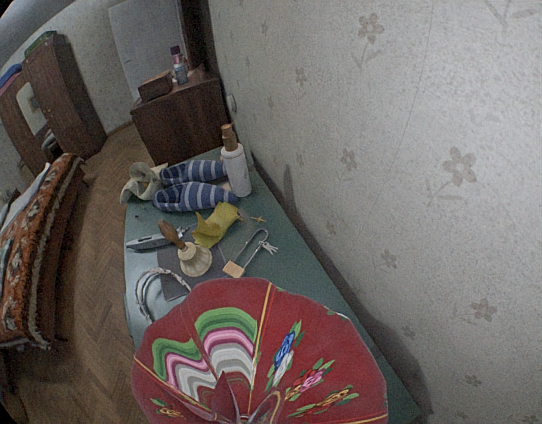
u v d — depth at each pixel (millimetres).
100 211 1213
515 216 77
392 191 210
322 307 244
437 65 93
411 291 228
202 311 229
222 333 207
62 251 946
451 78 89
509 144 68
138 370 164
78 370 420
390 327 306
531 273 61
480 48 52
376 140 200
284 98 347
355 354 187
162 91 642
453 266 152
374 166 222
